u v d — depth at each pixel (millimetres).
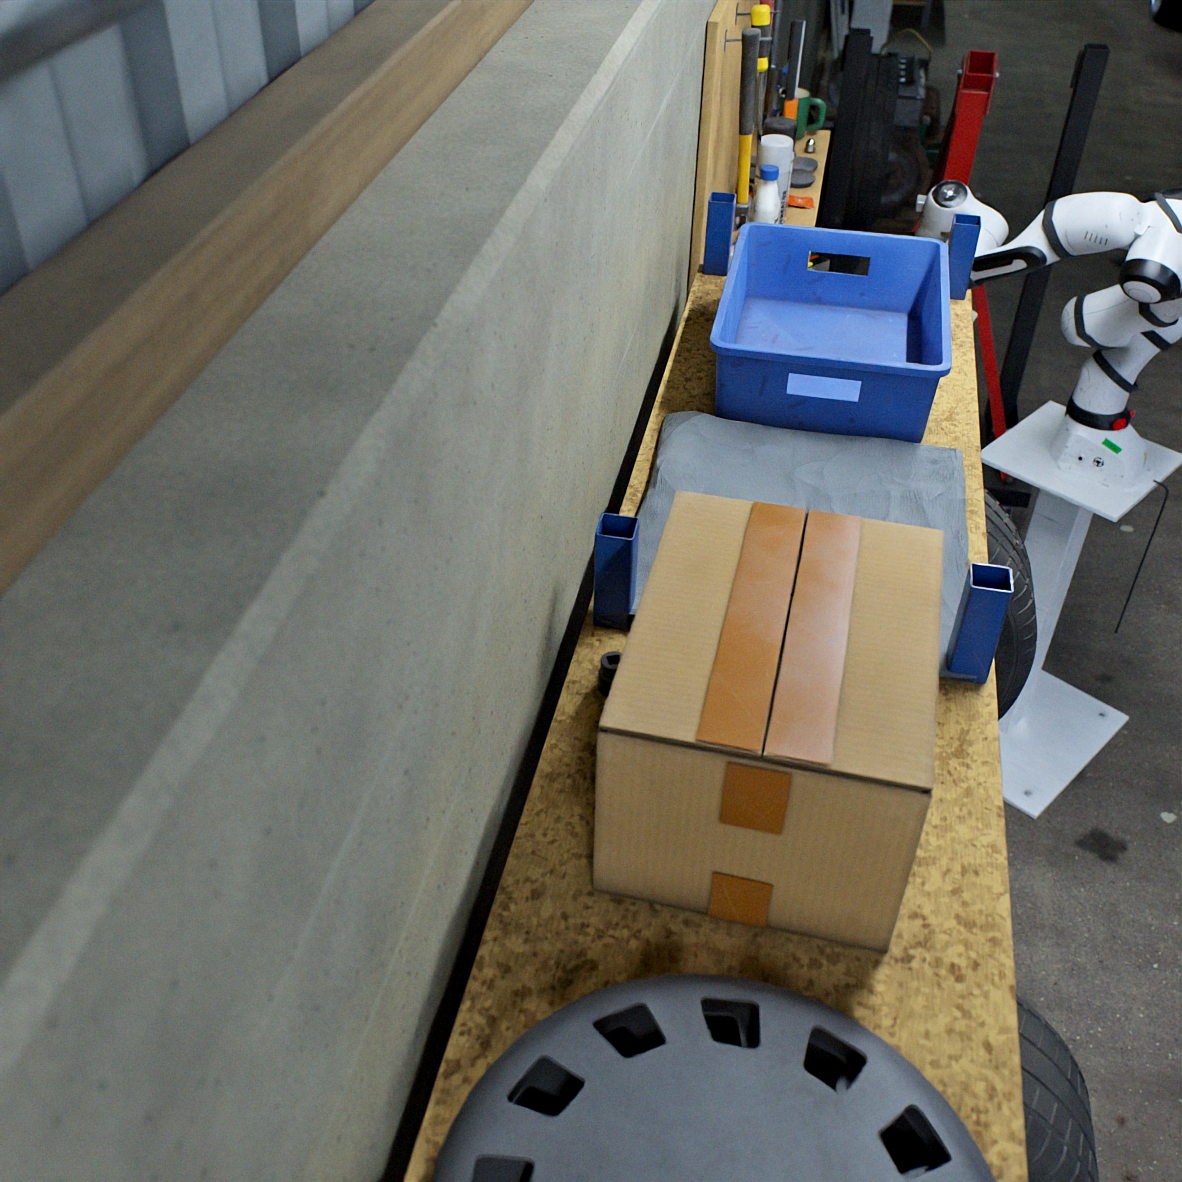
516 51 1253
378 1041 876
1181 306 2360
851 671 996
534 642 1244
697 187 2073
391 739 802
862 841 947
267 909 629
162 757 514
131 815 492
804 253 1870
